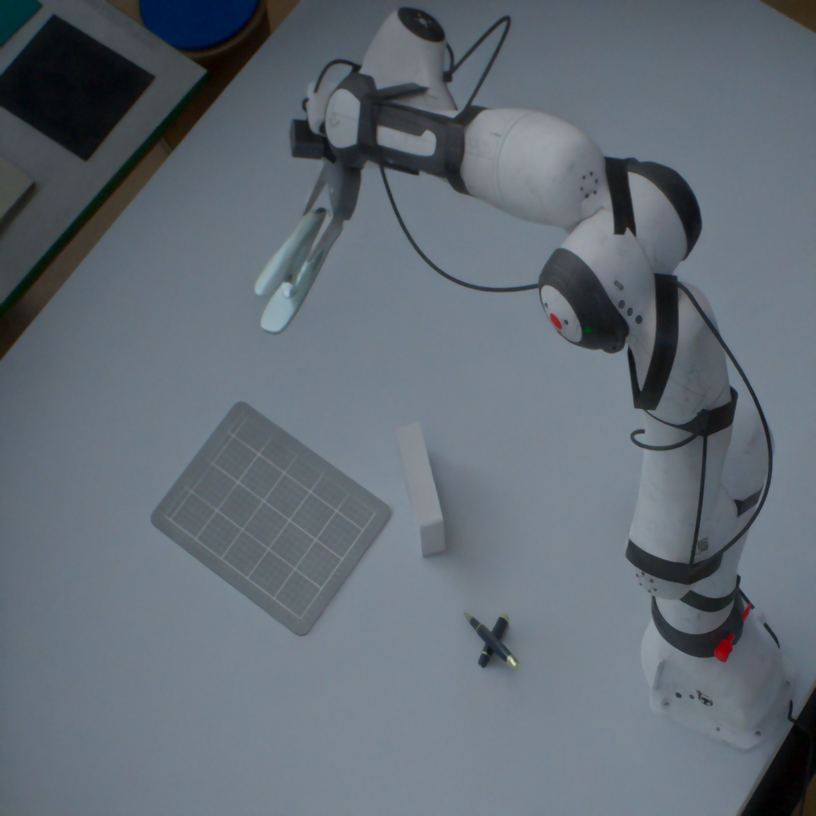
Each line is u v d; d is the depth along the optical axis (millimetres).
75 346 3177
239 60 4180
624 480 3079
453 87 3403
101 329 3191
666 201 2431
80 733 2895
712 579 2736
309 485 3068
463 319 3201
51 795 2853
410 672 2940
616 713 2916
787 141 3359
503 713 2914
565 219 2431
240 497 3058
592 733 2902
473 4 3483
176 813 2844
